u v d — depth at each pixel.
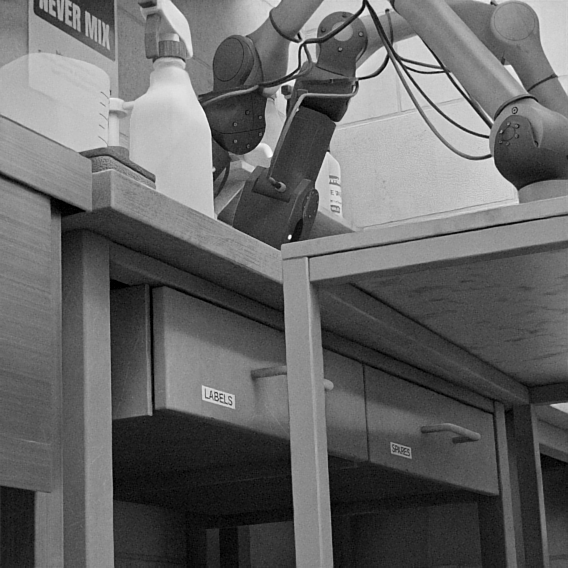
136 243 1.397
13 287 1.160
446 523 2.846
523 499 2.086
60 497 1.198
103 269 1.357
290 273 1.443
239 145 1.862
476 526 2.818
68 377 1.314
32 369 1.165
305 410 1.405
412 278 1.536
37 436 1.157
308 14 1.819
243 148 1.868
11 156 1.174
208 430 1.616
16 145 1.182
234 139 1.853
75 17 2.418
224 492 2.109
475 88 1.585
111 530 1.303
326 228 2.824
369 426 1.820
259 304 1.620
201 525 2.418
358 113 3.121
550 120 1.493
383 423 1.859
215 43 2.845
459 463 2.068
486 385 1.967
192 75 2.745
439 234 1.391
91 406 1.306
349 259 1.422
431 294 1.602
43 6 2.341
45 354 1.183
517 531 2.286
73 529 1.278
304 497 1.386
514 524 2.290
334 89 1.976
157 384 1.428
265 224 1.962
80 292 1.327
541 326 1.769
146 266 1.427
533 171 1.481
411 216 3.016
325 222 2.787
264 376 1.569
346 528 2.869
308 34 3.217
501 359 1.938
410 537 2.873
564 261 1.500
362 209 3.069
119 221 1.331
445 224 1.389
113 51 2.505
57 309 1.235
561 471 2.767
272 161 1.918
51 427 1.175
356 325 1.749
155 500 2.159
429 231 1.394
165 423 1.564
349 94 1.978
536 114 1.483
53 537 1.181
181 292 1.494
